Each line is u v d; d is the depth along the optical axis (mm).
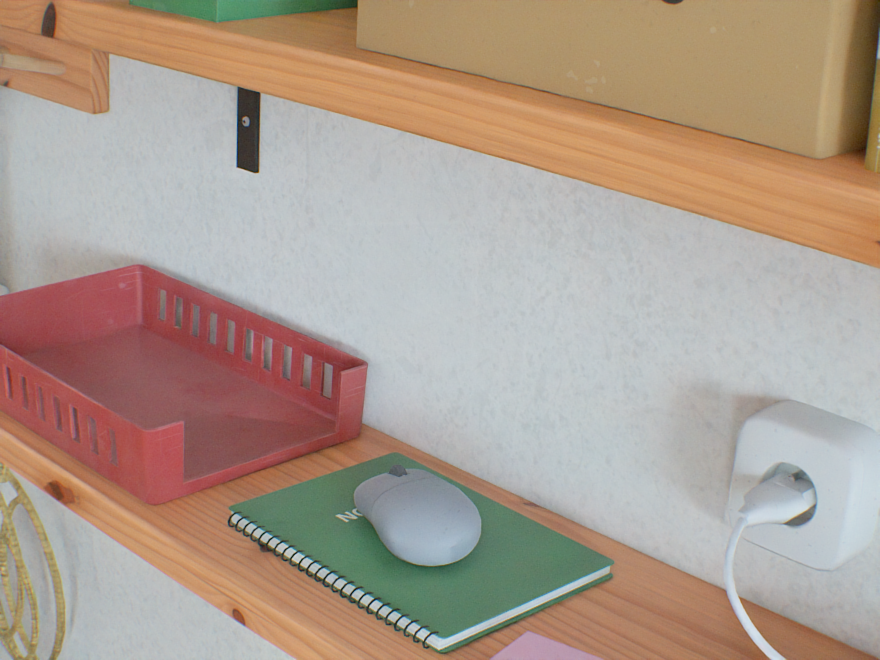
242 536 1001
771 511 845
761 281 899
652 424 983
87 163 1391
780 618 933
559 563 966
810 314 880
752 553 947
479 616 900
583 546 989
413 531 938
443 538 936
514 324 1050
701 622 926
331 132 1140
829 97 608
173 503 1038
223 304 1251
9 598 1612
